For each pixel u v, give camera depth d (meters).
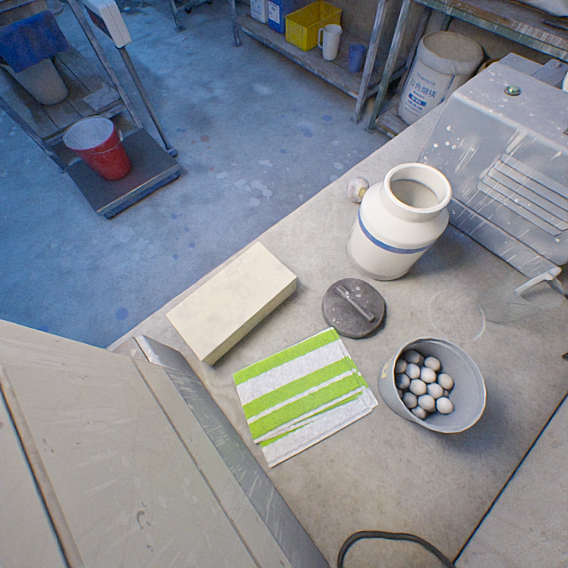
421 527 0.403
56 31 1.403
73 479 0.125
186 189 1.823
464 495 0.417
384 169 0.705
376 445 0.448
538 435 0.457
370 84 1.921
